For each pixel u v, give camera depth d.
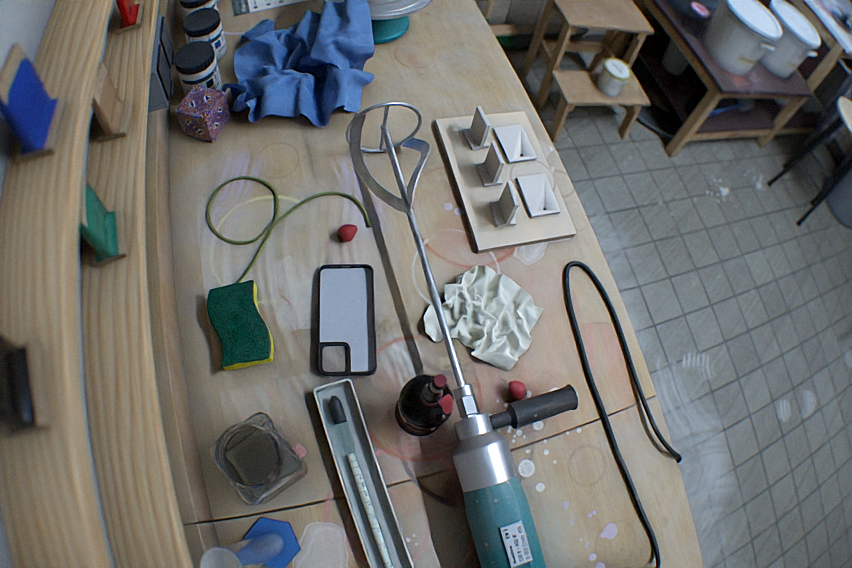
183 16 0.906
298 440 0.617
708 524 1.440
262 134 0.794
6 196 0.226
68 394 0.192
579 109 2.101
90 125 0.391
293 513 0.579
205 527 0.519
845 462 1.553
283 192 0.754
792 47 1.542
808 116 2.155
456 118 0.827
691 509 1.462
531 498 0.613
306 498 0.588
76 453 0.183
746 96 1.728
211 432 0.607
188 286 0.681
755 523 1.442
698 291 1.801
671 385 1.639
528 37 2.144
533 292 0.728
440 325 0.641
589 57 2.263
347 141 0.749
